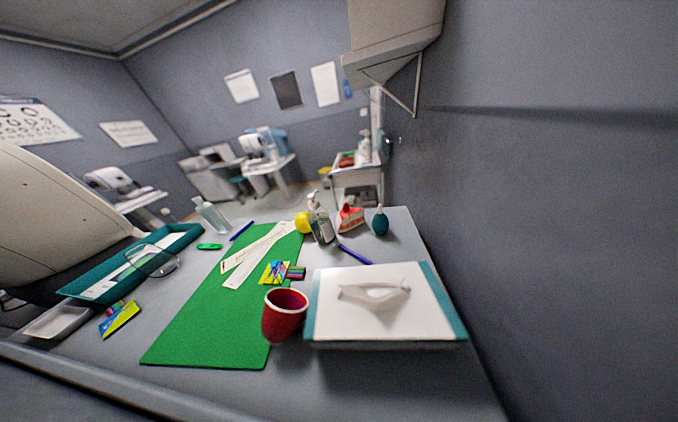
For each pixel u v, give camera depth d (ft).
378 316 0.711
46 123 5.263
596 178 0.399
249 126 8.139
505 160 0.649
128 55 6.859
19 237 1.511
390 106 2.857
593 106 0.393
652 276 0.331
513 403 0.712
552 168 0.490
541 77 0.498
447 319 0.652
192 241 2.028
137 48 6.648
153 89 7.650
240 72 6.686
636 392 0.365
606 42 0.365
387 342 0.674
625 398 0.382
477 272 0.880
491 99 0.691
